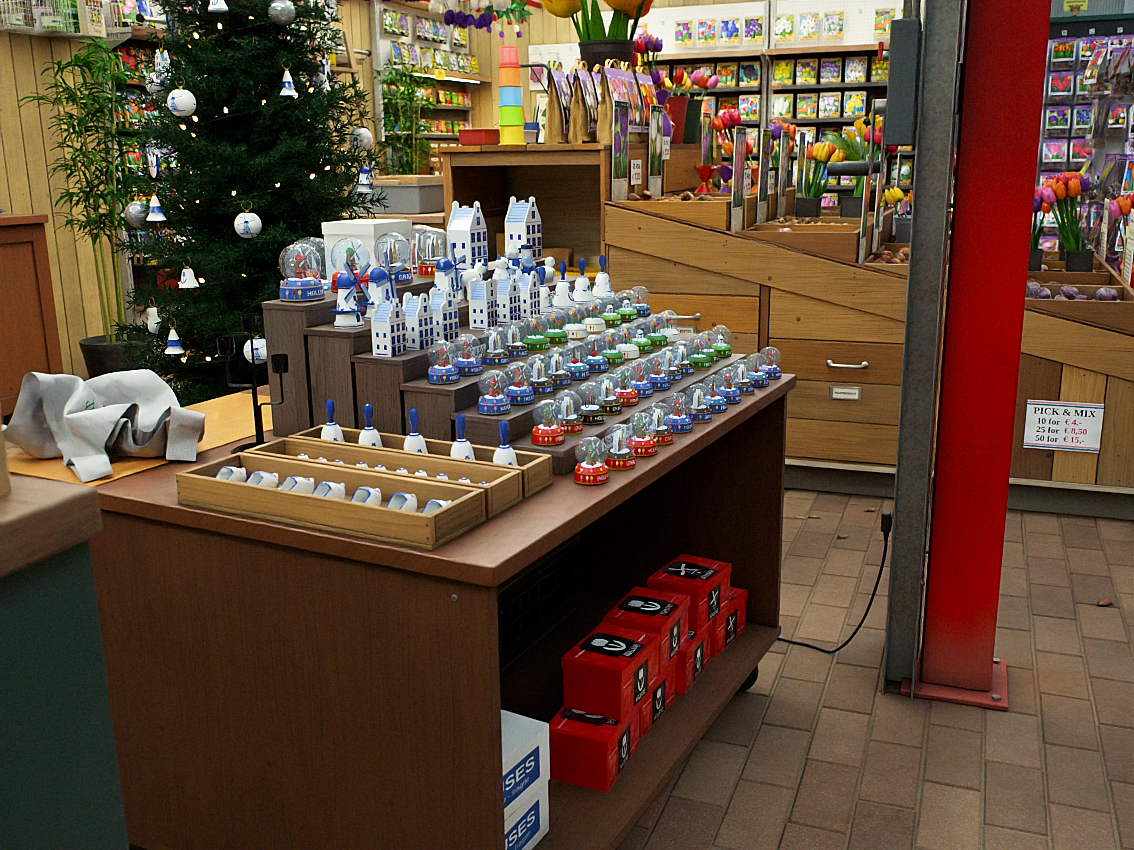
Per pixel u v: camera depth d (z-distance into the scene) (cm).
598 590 244.6
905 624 228.4
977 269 205.7
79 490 71.4
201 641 143.2
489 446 153.8
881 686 229.9
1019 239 201.9
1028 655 243.0
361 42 775.1
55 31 499.2
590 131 381.8
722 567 212.0
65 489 71.6
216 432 174.8
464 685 123.2
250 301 256.7
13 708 69.1
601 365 182.5
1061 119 751.5
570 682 175.4
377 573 125.7
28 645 69.9
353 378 163.2
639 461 155.5
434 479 134.6
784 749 206.1
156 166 242.6
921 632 255.3
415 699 127.3
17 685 69.3
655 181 410.2
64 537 70.1
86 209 501.1
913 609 227.0
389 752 131.2
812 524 330.2
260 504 132.6
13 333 449.8
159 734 151.9
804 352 347.7
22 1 503.4
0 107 497.5
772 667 239.0
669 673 193.0
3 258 442.5
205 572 139.8
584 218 440.5
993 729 212.1
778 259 343.9
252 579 135.9
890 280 333.1
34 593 70.0
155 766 153.9
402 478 135.1
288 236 234.0
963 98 199.8
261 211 248.7
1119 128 741.6
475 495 128.5
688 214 351.3
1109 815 184.8
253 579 135.8
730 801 190.1
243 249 242.4
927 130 204.7
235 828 148.5
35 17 504.2
